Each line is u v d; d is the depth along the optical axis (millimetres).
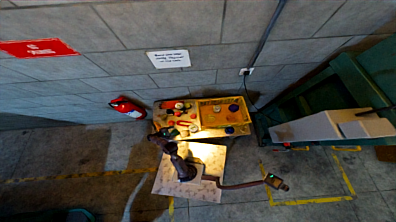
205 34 591
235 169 1787
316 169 1769
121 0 434
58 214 1374
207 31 576
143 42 608
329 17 554
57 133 2048
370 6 520
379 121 445
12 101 1103
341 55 708
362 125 442
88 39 570
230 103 1271
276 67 899
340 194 1645
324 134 586
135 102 1337
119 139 1991
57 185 1742
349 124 479
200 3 462
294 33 624
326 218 1546
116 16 484
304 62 866
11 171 1825
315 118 623
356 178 1716
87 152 1917
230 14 509
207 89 1162
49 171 1817
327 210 1578
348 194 1643
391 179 1704
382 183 1687
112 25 517
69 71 774
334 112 566
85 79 867
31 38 545
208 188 1071
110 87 997
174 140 1243
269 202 1622
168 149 689
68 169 1823
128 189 1708
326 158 1826
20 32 516
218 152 1190
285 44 690
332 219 1541
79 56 664
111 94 1115
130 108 1186
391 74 547
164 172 1127
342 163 1795
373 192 1648
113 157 1881
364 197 1627
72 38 560
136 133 2026
